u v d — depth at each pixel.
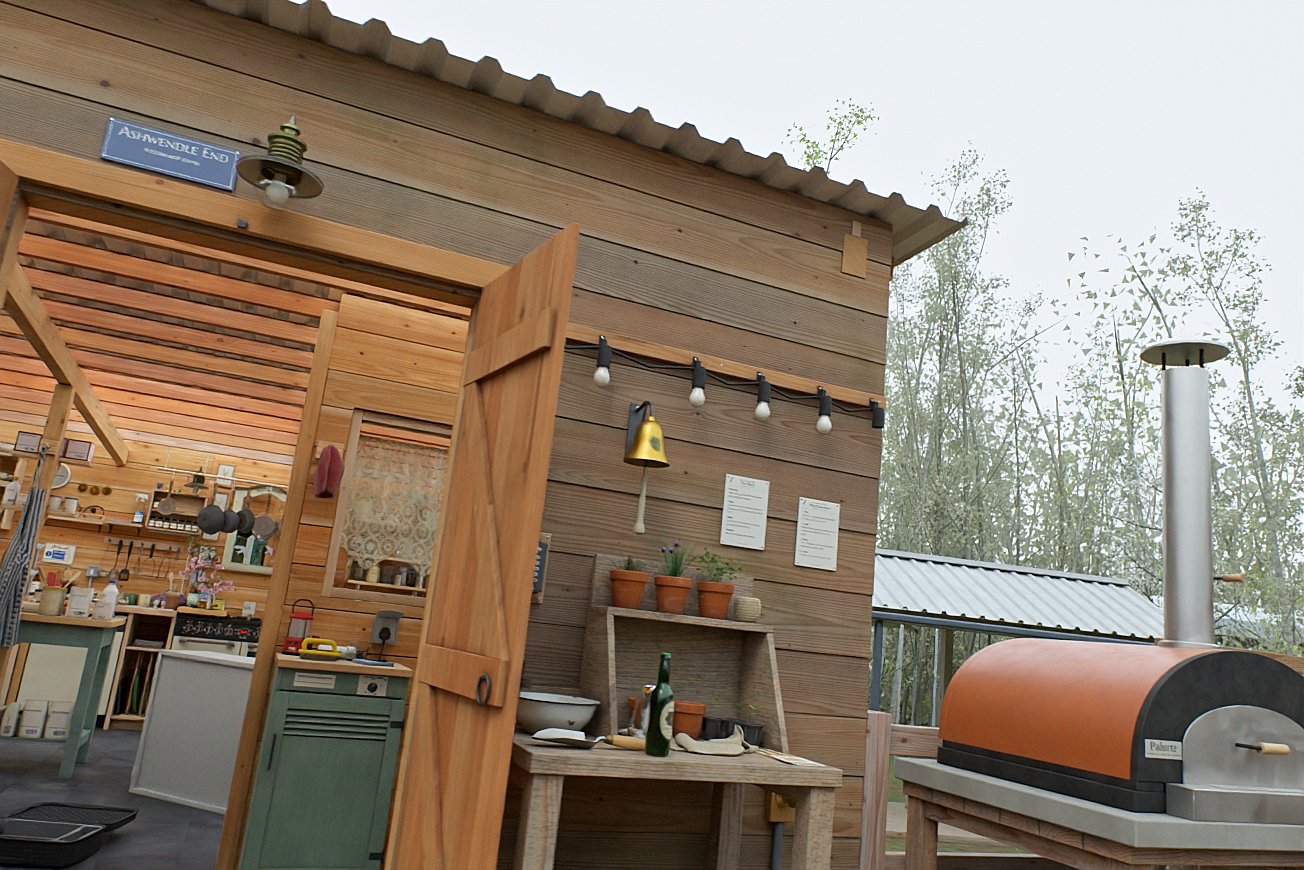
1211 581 2.498
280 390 5.887
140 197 2.238
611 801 2.494
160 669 5.205
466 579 2.179
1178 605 2.495
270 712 3.524
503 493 2.086
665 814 2.546
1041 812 2.259
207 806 4.837
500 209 2.634
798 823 2.163
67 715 5.309
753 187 2.991
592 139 2.788
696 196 2.898
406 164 2.547
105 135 2.254
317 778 3.540
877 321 3.106
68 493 7.670
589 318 2.691
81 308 4.730
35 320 4.421
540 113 2.734
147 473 7.921
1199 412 2.585
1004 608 9.311
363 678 3.669
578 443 2.617
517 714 2.201
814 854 2.117
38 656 6.924
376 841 3.582
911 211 3.113
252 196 2.374
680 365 2.772
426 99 2.601
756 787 2.667
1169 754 2.199
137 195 2.236
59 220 3.563
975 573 10.220
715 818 2.521
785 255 2.999
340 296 4.313
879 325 3.107
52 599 5.306
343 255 2.417
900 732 2.909
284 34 2.474
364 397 4.213
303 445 4.071
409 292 2.589
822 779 2.144
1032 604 9.544
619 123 2.765
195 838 4.277
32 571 5.359
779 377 2.882
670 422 2.739
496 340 2.284
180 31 2.369
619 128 2.808
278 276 4.174
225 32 2.413
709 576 2.641
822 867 2.120
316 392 4.128
